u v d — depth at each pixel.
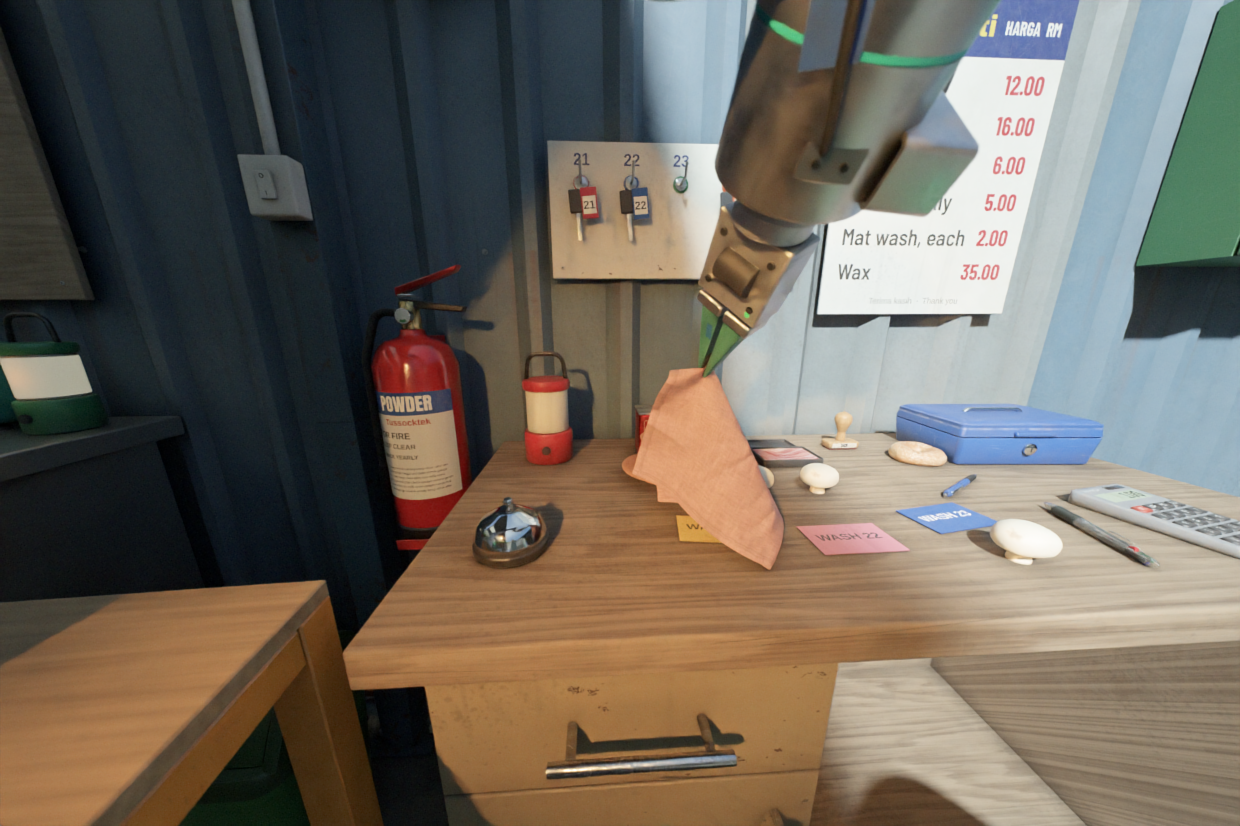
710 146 0.709
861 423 0.891
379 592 0.821
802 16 0.153
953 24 0.144
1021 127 0.740
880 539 0.446
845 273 0.793
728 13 0.671
